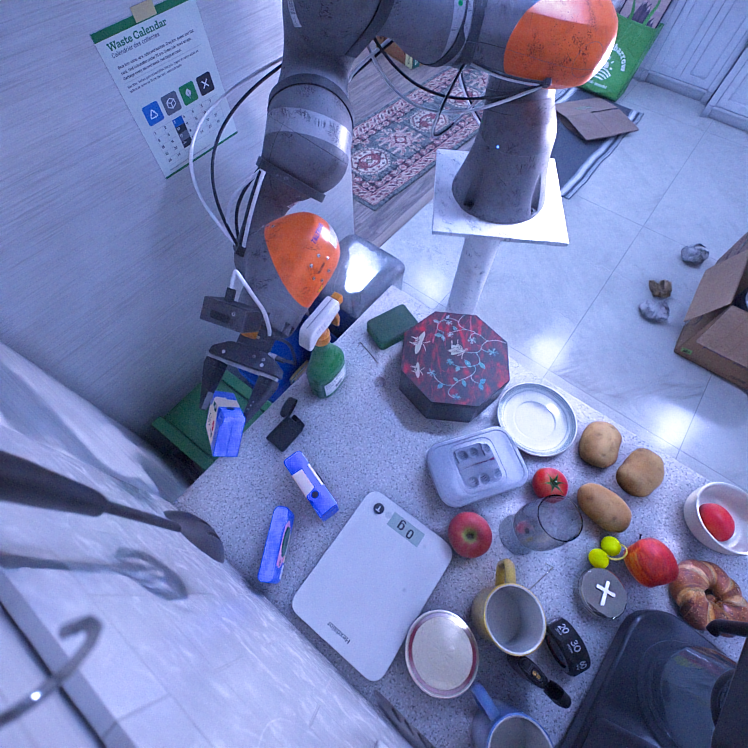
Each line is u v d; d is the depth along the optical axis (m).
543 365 1.909
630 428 1.765
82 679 0.182
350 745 0.370
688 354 1.918
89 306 0.948
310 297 0.660
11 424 0.441
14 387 0.592
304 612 0.616
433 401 0.723
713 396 1.851
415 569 0.647
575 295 2.120
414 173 2.557
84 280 0.905
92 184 0.810
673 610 0.644
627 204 2.476
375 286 1.410
